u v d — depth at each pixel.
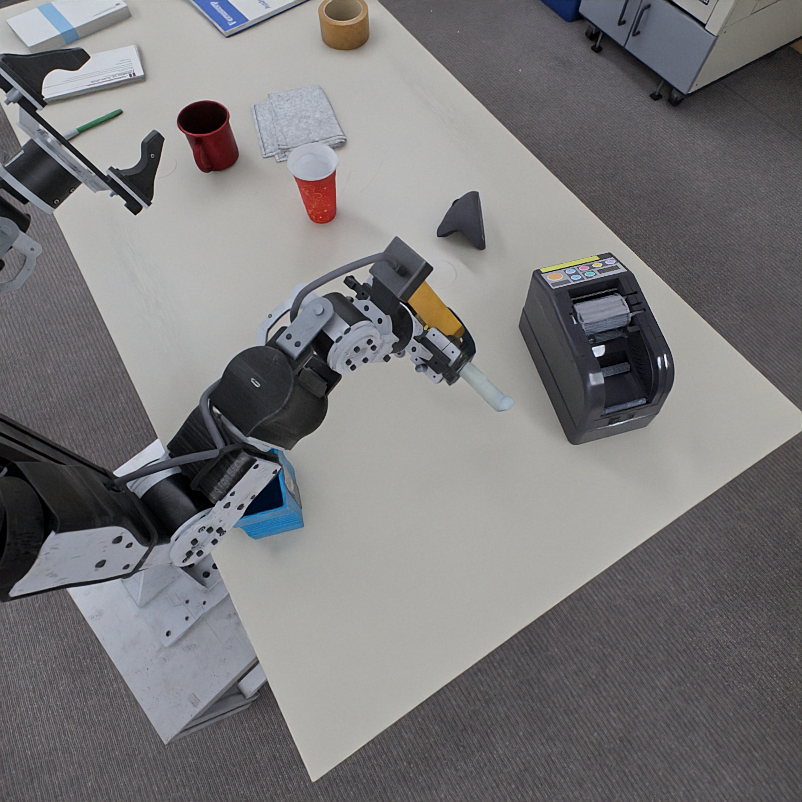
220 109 0.924
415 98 1.037
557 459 0.723
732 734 1.217
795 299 1.709
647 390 0.692
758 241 1.809
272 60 1.090
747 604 1.330
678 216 1.862
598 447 0.730
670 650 1.288
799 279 1.741
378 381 0.778
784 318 1.680
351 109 1.026
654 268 1.769
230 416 0.429
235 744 1.219
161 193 0.940
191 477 0.447
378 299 0.497
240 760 1.206
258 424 0.423
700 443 0.731
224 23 1.122
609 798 1.170
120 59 1.075
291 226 0.905
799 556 1.377
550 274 0.703
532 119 2.080
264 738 1.223
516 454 0.727
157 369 0.791
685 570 1.365
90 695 1.265
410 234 0.894
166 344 0.809
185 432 0.448
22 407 1.583
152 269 0.869
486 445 0.733
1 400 1.594
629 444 0.731
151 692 0.849
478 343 0.803
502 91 2.150
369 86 1.053
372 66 1.078
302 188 0.833
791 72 2.163
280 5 1.146
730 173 1.942
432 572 0.663
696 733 1.218
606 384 0.706
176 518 0.434
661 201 1.892
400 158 0.970
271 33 1.126
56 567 0.340
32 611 1.345
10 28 1.137
